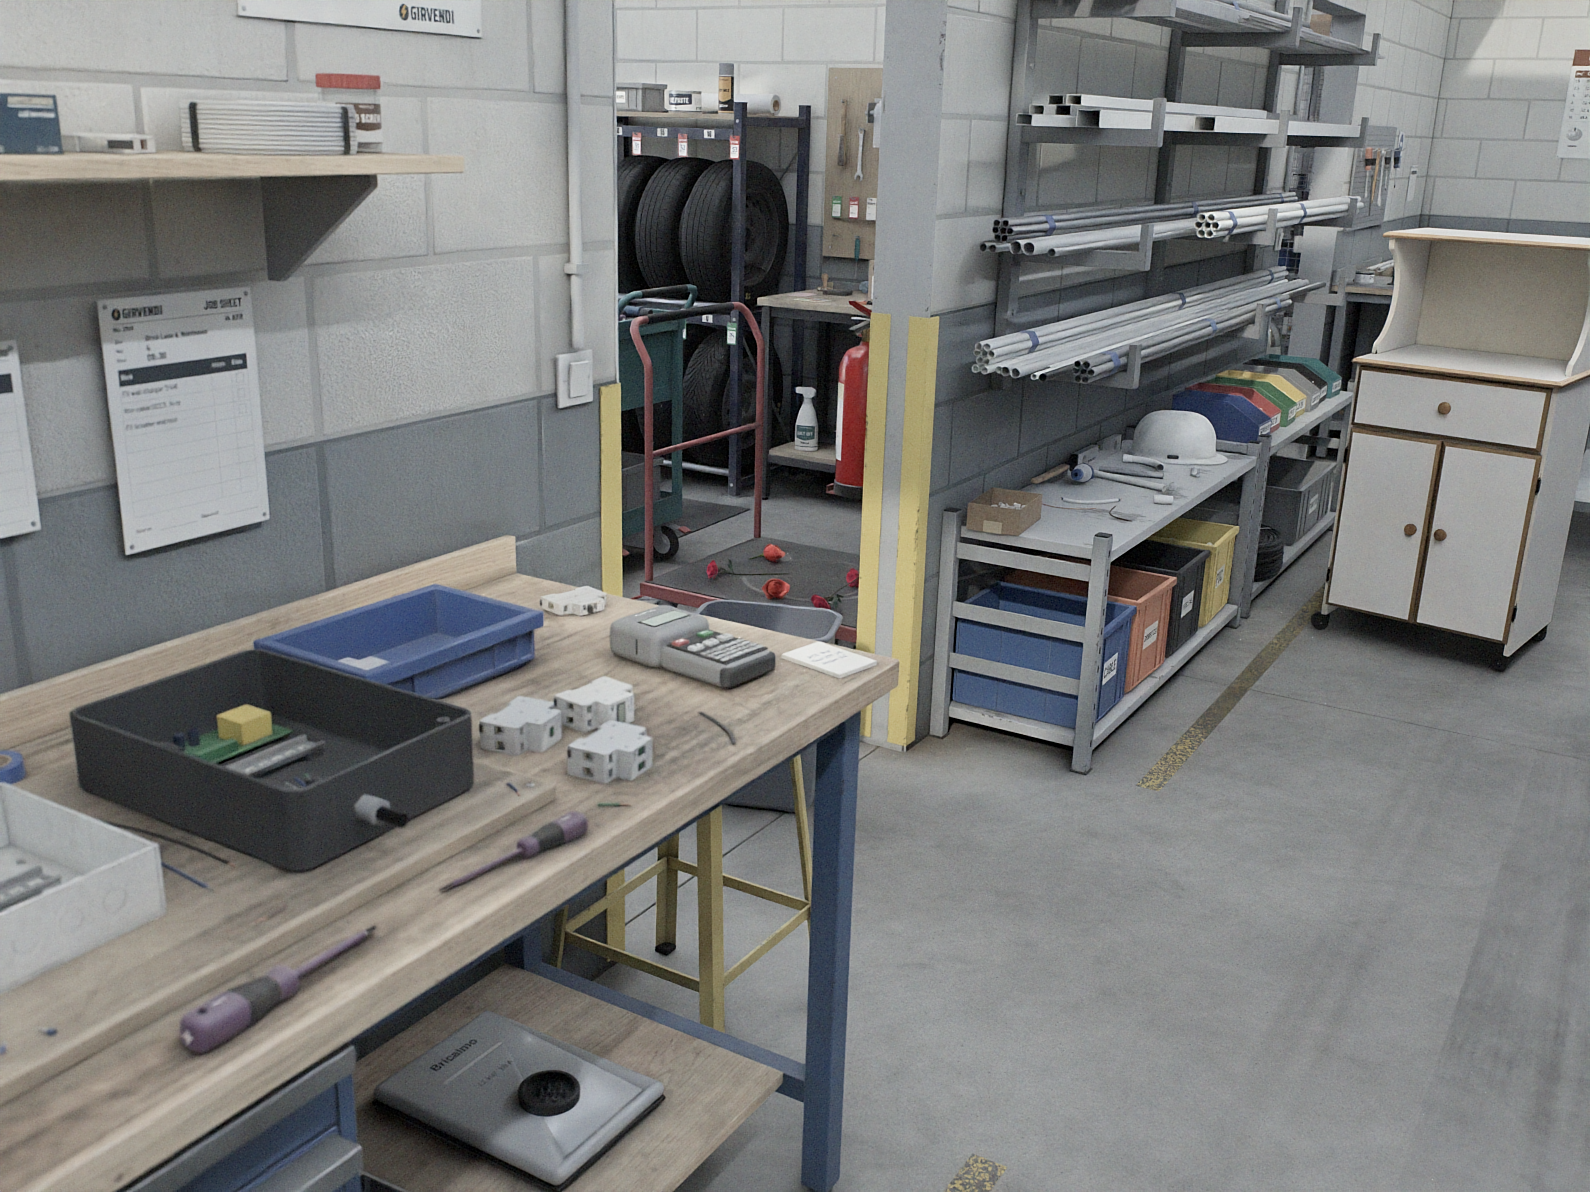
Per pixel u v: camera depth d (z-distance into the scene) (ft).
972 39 11.272
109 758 4.824
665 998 8.992
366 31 6.330
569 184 7.579
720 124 21.783
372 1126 6.778
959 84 11.222
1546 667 15.133
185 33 5.602
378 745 5.294
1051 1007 9.014
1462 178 29.316
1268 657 15.192
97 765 4.872
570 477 8.071
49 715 5.530
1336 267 23.941
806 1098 7.219
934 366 11.706
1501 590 14.658
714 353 20.629
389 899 4.459
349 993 3.978
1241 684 14.421
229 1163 3.876
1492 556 14.643
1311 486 18.486
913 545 12.053
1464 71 28.831
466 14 6.784
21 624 5.475
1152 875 10.655
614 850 4.920
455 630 6.594
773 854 10.802
